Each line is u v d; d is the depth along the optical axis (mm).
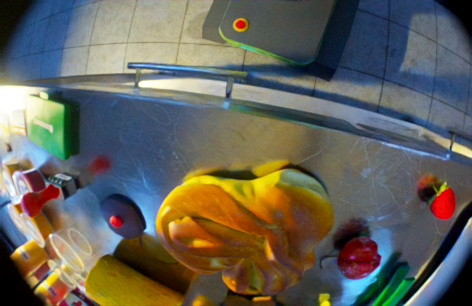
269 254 163
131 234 238
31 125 224
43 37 1079
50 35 1064
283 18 642
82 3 963
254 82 952
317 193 167
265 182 173
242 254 168
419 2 667
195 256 175
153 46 979
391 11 731
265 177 182
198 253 172
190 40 943
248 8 651
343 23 681
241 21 659
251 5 646
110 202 230
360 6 762
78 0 960
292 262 170
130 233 238
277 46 673
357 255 173
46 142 223
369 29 788
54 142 219
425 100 813
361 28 795
